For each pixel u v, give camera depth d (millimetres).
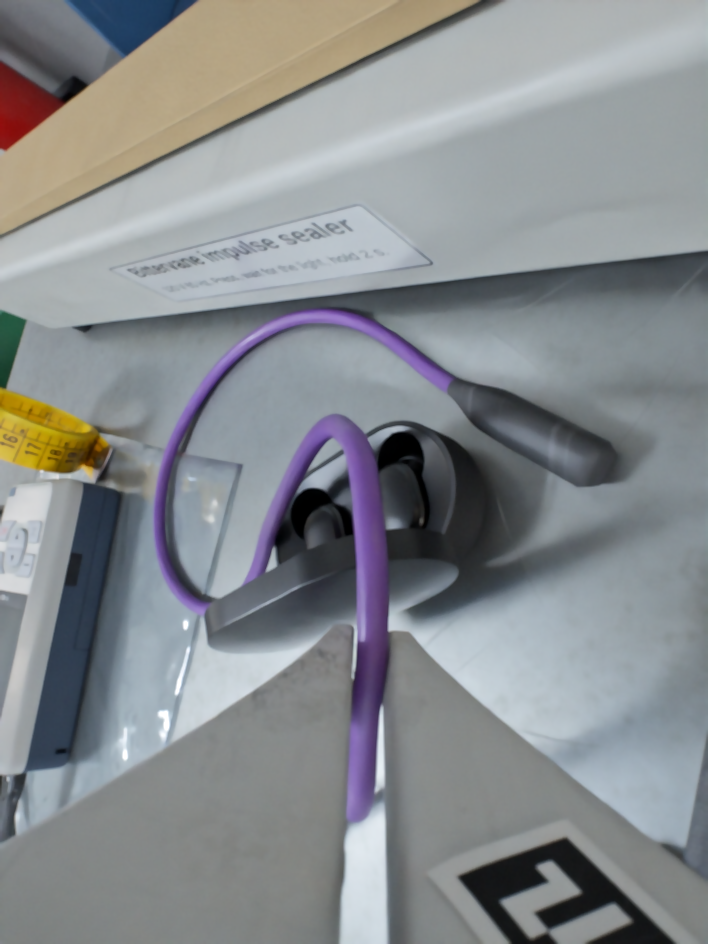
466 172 114
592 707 126
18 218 245
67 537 260
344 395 197
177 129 155
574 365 146
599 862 54
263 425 223
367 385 191
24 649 246
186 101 151
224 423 240
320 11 118
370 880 151
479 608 148
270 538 172
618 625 126
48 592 252
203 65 149
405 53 114
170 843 53
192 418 254
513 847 55
